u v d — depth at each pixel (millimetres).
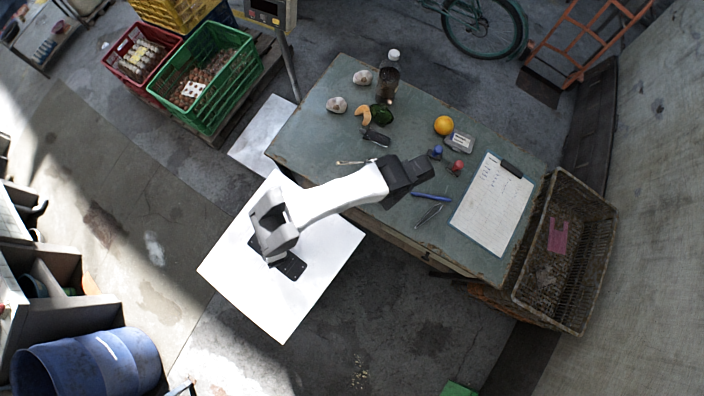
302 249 871
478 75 1916
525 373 1126
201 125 1524
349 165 913
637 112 1160
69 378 760
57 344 859
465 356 1431
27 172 1766
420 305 1519
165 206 1675
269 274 851
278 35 1158
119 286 1533
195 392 1374
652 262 751
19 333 768
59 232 1624
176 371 1406
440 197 870
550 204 1218
